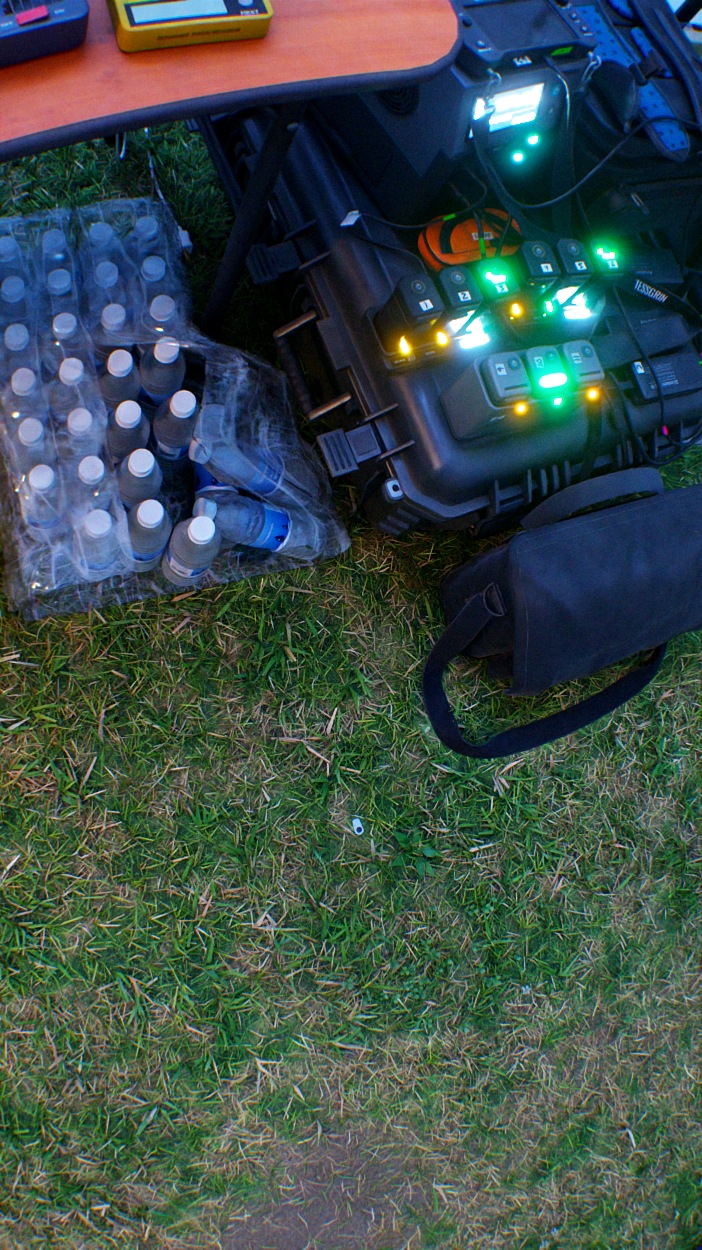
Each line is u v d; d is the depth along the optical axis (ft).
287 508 4.522
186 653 4.233
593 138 3.462
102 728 4.059
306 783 4.285
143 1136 3.832
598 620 3.977
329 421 4.492
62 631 4.121
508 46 2.865
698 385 4.007
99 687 4.132
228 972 4.057
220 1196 3.875
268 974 4.101
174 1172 3.837
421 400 3.689
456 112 3.020
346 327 3.841
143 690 4.189
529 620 3.887
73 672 4.108
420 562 4.621
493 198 3.969
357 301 3.740
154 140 4.634
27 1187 3.619
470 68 2.878
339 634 4.499
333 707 4.388
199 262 4.550
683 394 4.046
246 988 4.099
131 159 4.577
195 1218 3.818
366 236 3.744
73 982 3.876
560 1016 4.516
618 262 3.595
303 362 4.653
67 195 4.389
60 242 3.702
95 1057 3.841
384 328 3.515
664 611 4.147
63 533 4.189
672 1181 4.554
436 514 3.850
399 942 4.313
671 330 3.990
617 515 4.000
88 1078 3.776
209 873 4.141
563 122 3.341
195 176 4.654
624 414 3.969
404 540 4.672
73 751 4.052
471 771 4.583
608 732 4.841
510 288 3.405
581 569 3.899
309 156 3.739
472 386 3.425
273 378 4.608
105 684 4.137
